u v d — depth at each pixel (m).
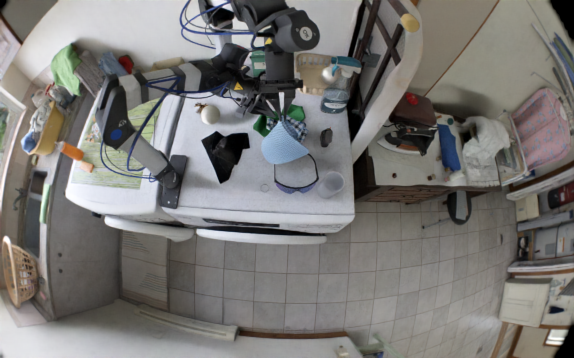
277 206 0.653
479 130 0.768
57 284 0.660
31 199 0.722
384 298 1.401
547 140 0.446
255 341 1.203
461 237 1.502
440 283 1.396
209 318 1.377
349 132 0.724
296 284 1.459
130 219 0.729
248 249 1.534
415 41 0.285
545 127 0.442
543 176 0.916
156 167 0.506
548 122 0.398
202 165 0.690
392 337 1.288
